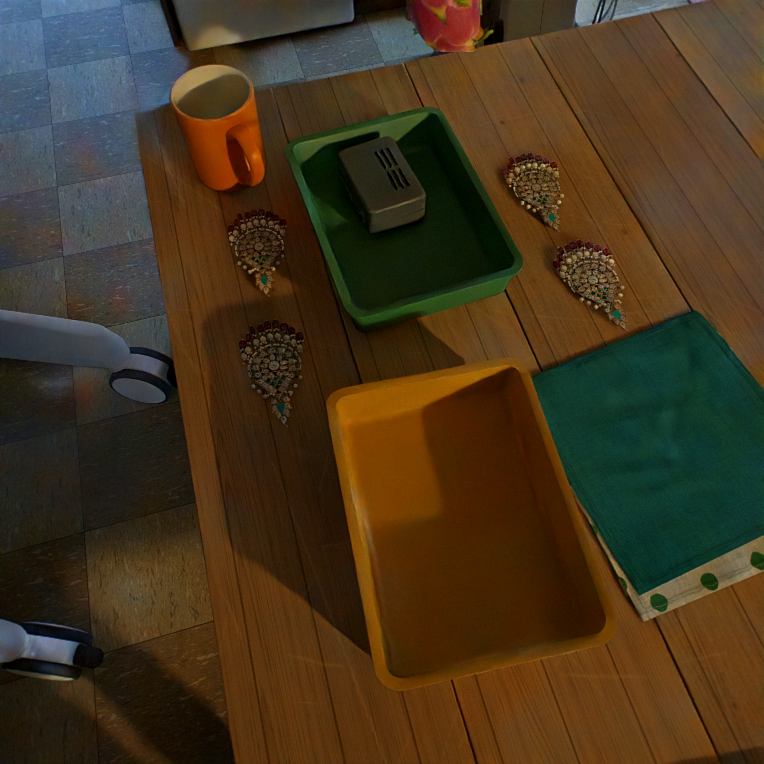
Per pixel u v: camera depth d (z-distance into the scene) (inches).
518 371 22.19
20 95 73.92
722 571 20.75
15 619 48.28
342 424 22.63
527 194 27.99
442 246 26.69
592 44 32.58
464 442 22.73
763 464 22.31
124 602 48.75
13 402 56.39
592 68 31.78
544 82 31.37
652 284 25.94
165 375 53.54
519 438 22.71
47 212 66.12
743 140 29.49
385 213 25.86
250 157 25.35
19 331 49.33
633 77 31.46
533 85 31.28
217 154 26.32
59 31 78.97
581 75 31.56
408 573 20.69
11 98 73.70
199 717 45.24
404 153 29.05
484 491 21.91
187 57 76.84
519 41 32.74
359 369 24.26
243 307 25.57
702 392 23.58
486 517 21.50
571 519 19.82
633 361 24.18
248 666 19.64
